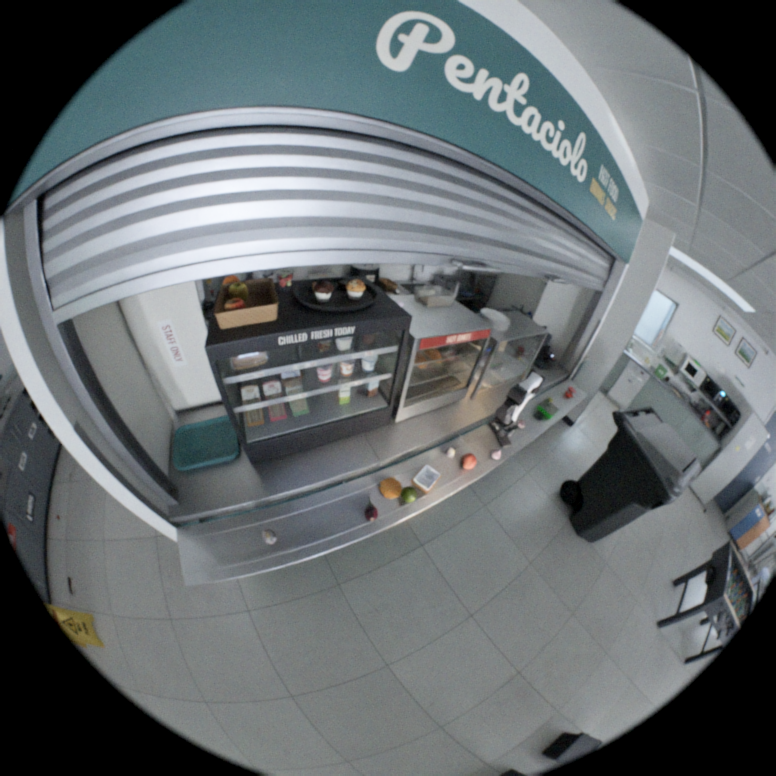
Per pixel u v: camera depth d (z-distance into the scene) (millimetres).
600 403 3394
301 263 491
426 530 1653
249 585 1053
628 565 1280
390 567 1390
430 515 1758
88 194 127
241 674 505
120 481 398
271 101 199
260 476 910
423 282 3287
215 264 388
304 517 869
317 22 107
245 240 410
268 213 401
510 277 3241
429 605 1191
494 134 391
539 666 720
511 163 461
